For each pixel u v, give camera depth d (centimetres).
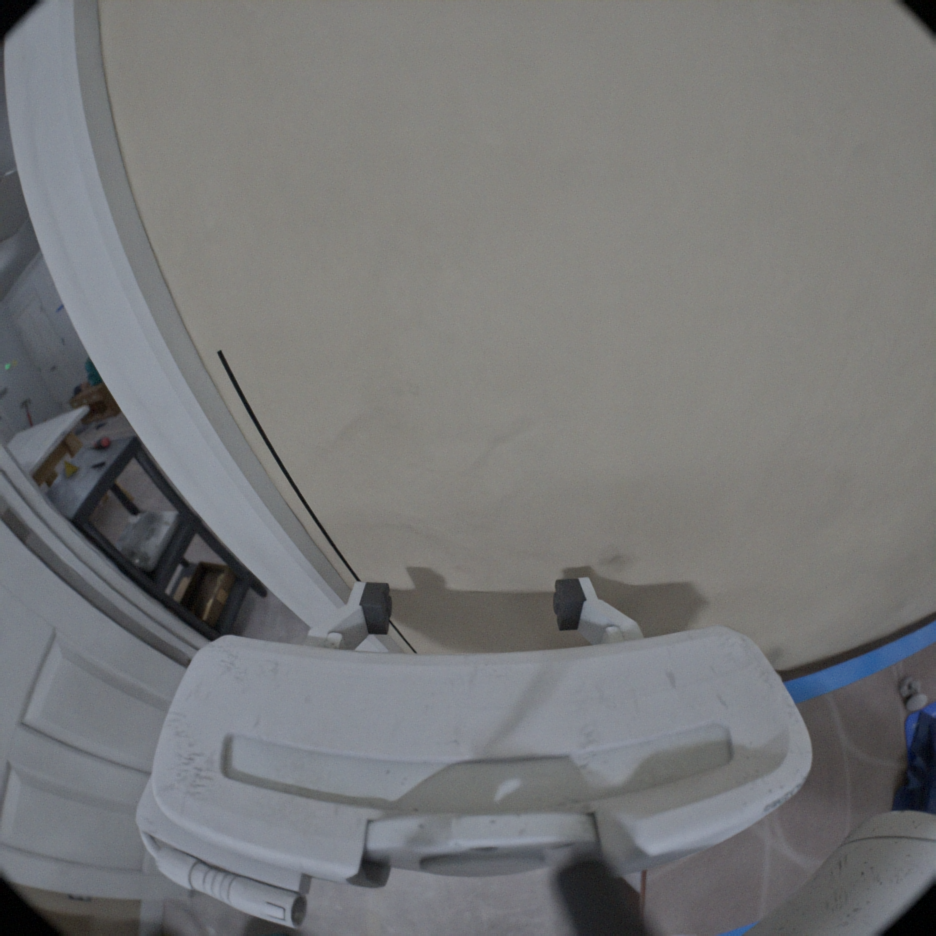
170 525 104.1
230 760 7.0
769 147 5.8
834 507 14.6
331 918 51.4
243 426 14.5
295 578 20.4
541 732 8.5
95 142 5.2
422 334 11.2
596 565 19.1
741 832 22.8
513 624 25.3
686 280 9.0
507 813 5.5
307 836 5.4
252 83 5.8
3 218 88.2
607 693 9.5
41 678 40.1
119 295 8.6
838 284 7.7
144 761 60.5
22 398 315.5
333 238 9.2
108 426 329.6
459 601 23.3
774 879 15.6
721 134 6.0
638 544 17.6
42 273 236.9
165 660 81.0
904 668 27.1
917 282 6.3
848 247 6.8
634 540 17.4
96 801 38.4
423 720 8.9
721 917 14.5
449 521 17.5
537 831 5.2
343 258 9.7
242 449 14.9
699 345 10.3
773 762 5.6
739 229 7.7
